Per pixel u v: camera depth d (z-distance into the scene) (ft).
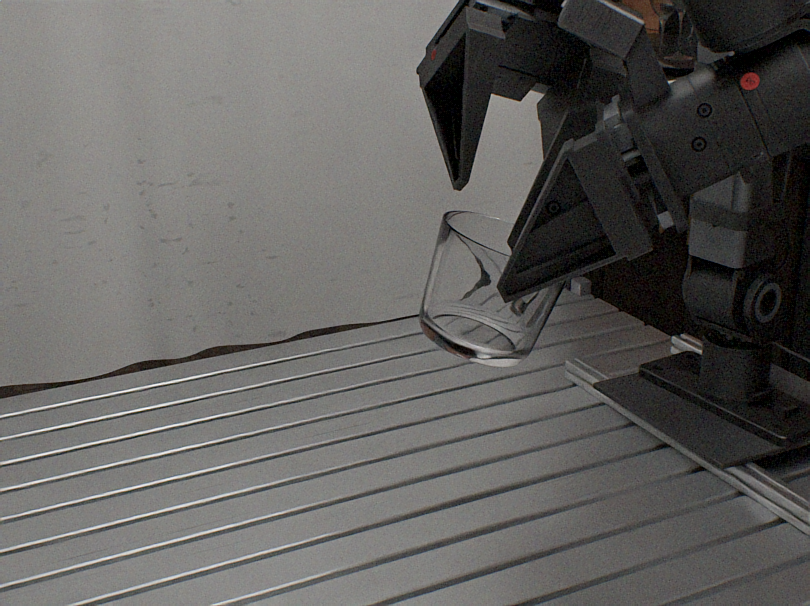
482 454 3.601
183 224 4.154
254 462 3.593
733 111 2.080
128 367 11.358
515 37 2.463
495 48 2.365
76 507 3.330
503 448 3.636
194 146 4.098
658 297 8.754
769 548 3.110
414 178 4.483
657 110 2.132
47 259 3.961
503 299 2.197
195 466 3.545
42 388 10.931
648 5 11.395
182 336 4.277
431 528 3.213
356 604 2.894
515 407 3.901
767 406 3.640
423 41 4.328
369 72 4.276
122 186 4.037
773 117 2.071
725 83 2.092
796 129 2.087
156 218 4.102
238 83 4.075
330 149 4.331
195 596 2.930
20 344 4.047
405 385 4.066
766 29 2.004
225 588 2.961
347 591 2.945
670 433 3.543
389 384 4.075
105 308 4.107
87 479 3.477
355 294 4.555
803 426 3.497
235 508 3.318
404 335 4.496
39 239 3.933
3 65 3.721
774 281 3.471
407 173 4.463
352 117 4.312
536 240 2.157
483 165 4.676
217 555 3.099
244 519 3.264
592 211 2.125
